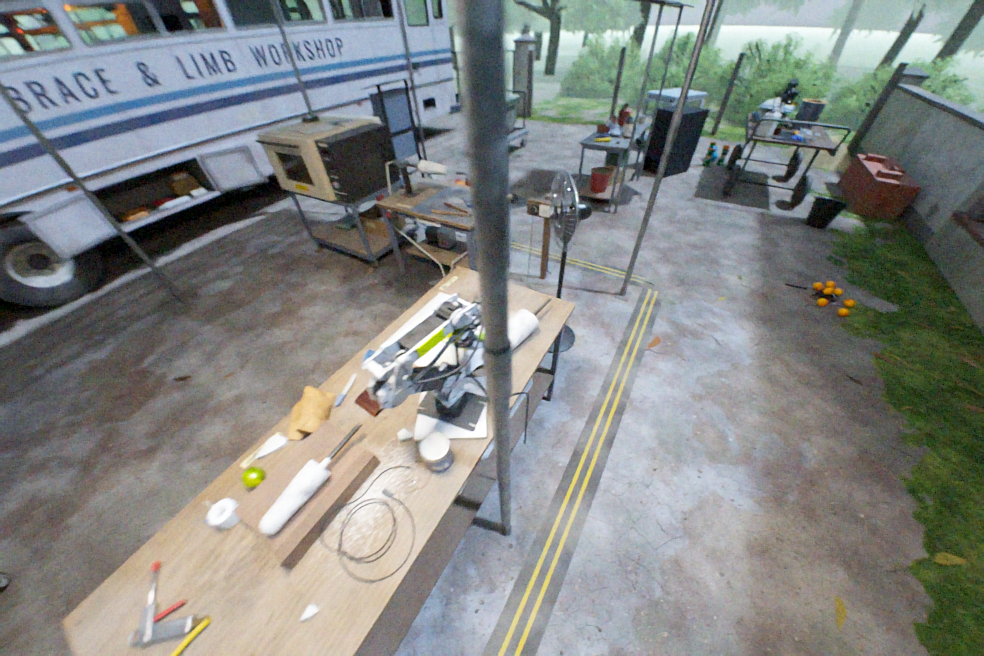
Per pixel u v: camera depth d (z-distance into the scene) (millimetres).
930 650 1070
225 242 3711
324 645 647
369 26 4545
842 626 1148
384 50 4893
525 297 1458
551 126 6981
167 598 706
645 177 4563
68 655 1153
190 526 820
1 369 2355
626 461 1677
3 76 2157
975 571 1218
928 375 1949
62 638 1192
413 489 877
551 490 1591
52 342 2565
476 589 1316
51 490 1649
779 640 1141
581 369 2128
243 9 3356
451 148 6042
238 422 1940
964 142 2876
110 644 641
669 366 2111
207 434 1886
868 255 2950
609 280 2818
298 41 3864
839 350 2137
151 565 754
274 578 735
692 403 1904
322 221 3970
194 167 3639
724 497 1522
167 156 3222
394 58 5091
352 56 4510
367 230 3229
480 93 257
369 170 2608
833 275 2748
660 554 1372
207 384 2166
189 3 15134
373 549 776
